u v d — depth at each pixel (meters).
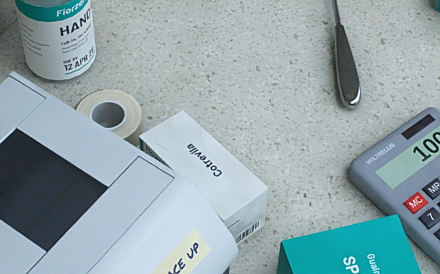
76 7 0.825
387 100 0.885
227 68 0.902
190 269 0.654
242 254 0.791
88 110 0.841
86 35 0.861
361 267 0.718
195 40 0.921
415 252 0.794
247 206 0.758
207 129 0.862
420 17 0.944
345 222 0.810
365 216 0.813
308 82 0.895
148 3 0.948
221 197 0.756
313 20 0.939
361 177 0.814
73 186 0.658
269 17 0.940
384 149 0.829
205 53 0.912
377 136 0.861
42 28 0.832
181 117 0.801
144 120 0.866
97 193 0.655
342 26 0.915
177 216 0.652
